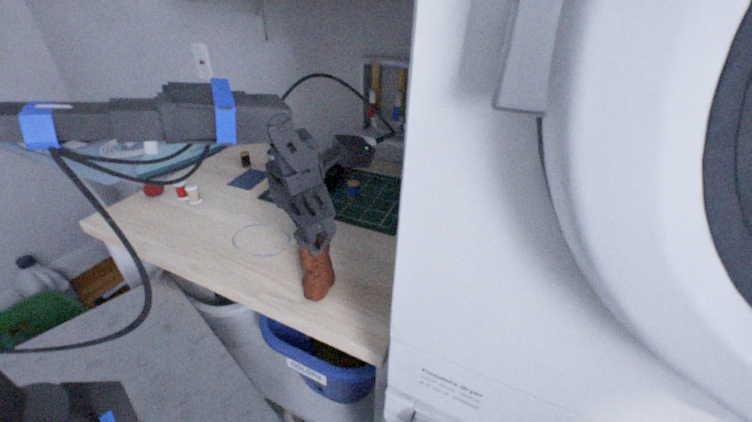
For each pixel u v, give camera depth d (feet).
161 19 3.669
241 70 3.535
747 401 0.563
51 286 5.072
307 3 2.853
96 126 0.866
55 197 5.478
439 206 0.814
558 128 0.501
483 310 0.922
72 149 3.497
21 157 4.974
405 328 1.117
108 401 1.536
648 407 0.841
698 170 0.447
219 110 1.001
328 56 3.014
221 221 2.423
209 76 3.759
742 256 0.501
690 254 0.490
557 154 0.523
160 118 0.938
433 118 0.709
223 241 2.234
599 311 0.766
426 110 0.707
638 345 0.766
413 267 0.957
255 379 2.931
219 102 1.009
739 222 0.495
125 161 0.961
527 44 0.489
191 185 2.577
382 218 2.435
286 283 1.918
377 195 2.701
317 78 3.179
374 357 1.572
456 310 0.968
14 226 5.098
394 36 2.674
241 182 2.888
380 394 1.864
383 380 1.771
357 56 2.894
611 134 0.455
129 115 0.886
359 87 3.033
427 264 0.928
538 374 0.953
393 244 2.206
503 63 0.516
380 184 2.851
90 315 1.972
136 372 1.681
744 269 0.503
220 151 3.552
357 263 2.055
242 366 3.031
